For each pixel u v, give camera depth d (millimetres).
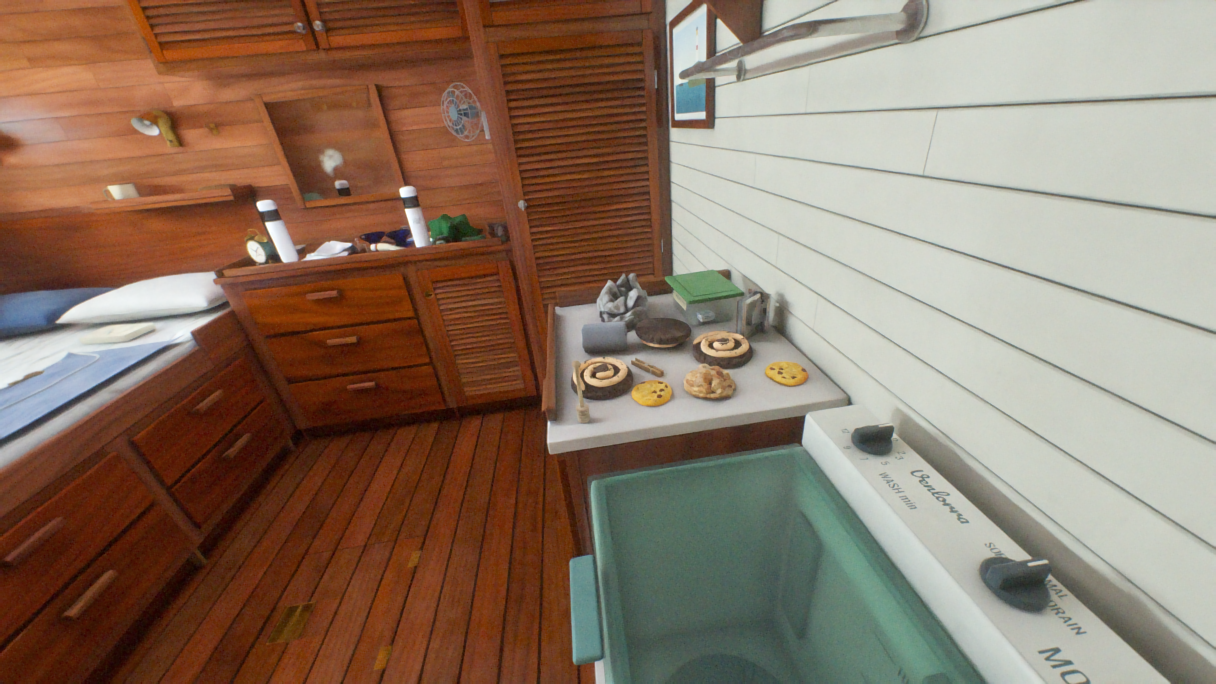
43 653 1041
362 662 1192
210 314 1827
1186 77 274
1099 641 310
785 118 754
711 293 908
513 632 1227
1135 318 315
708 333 848
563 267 1703
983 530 394
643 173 1581
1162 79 285
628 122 1499
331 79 1848
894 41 498
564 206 1592
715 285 947
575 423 673
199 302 1746
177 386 1488
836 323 686
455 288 1827
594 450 655
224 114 1856
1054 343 372
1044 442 392
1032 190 374
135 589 1258
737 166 986
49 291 1905
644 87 1455
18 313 1721
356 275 1767
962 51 419
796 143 730
